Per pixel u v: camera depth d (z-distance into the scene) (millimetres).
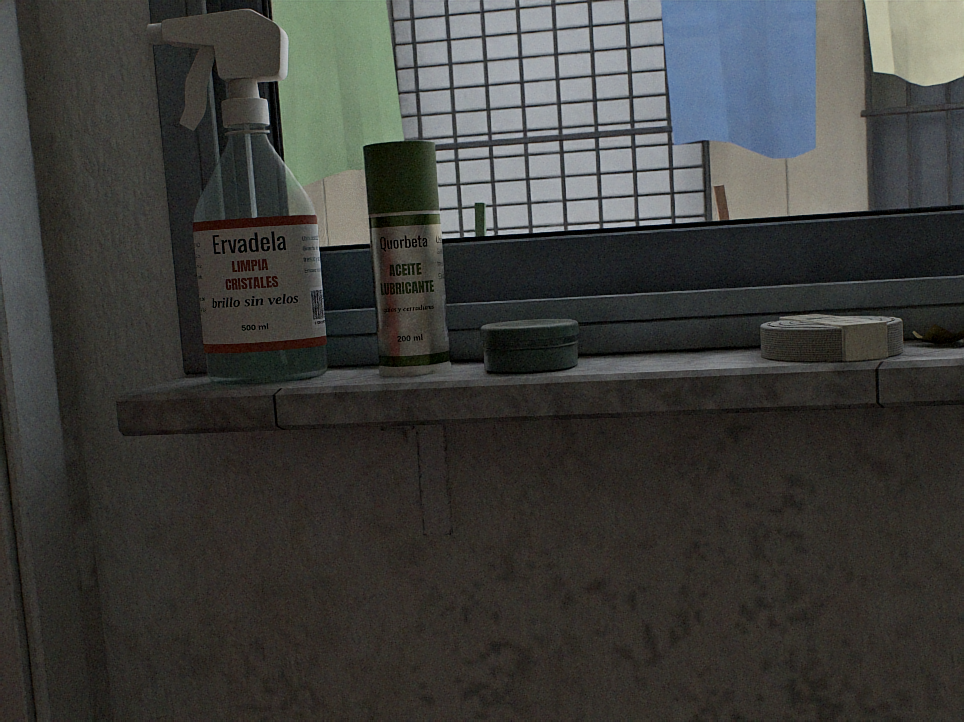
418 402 767
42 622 857
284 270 810
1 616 844
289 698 951
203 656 959
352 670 939
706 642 888
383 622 929
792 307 835
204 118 890
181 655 962
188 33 804
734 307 842
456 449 902
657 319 854
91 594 955
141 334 933
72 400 939
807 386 725
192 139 893
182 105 891
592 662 905
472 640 919
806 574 869
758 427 861
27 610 850
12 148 846
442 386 764
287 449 925
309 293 821
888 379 716
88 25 909
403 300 803
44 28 915
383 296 810
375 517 919
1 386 831
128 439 946
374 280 817
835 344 732
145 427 802
